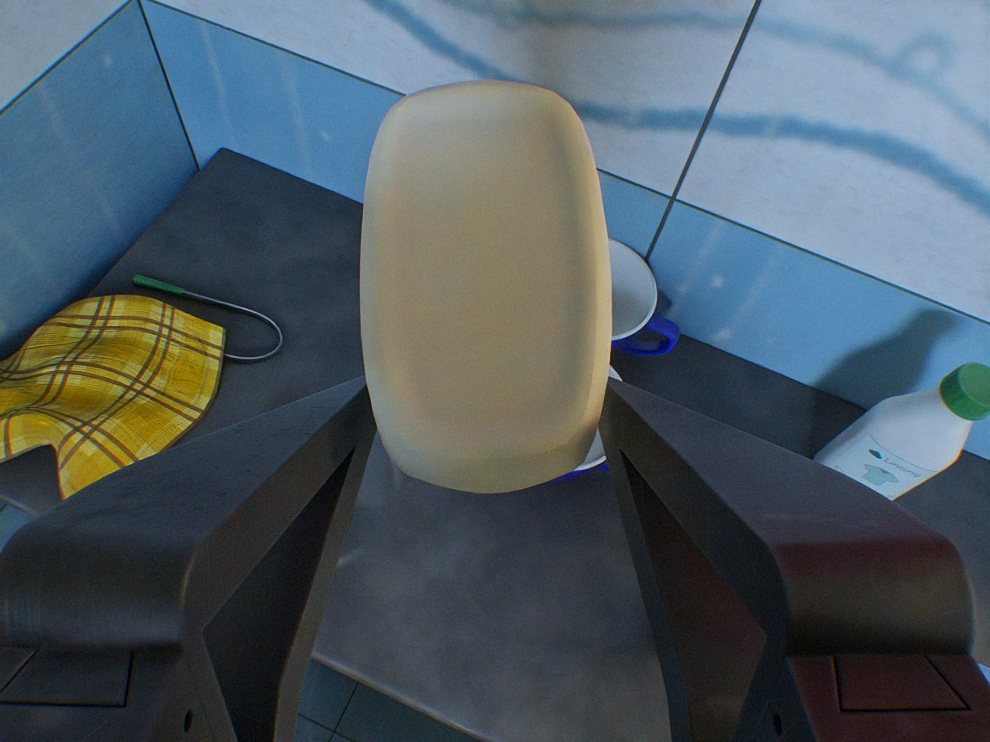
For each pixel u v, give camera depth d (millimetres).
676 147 484
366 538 525
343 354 595
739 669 103
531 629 506
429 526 534
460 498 546
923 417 468
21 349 572
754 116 443
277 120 628
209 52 593
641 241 569
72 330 570
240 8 540
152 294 605
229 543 80
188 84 637
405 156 120
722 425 112
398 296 118
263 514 89
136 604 70
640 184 523
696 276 575
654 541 118
